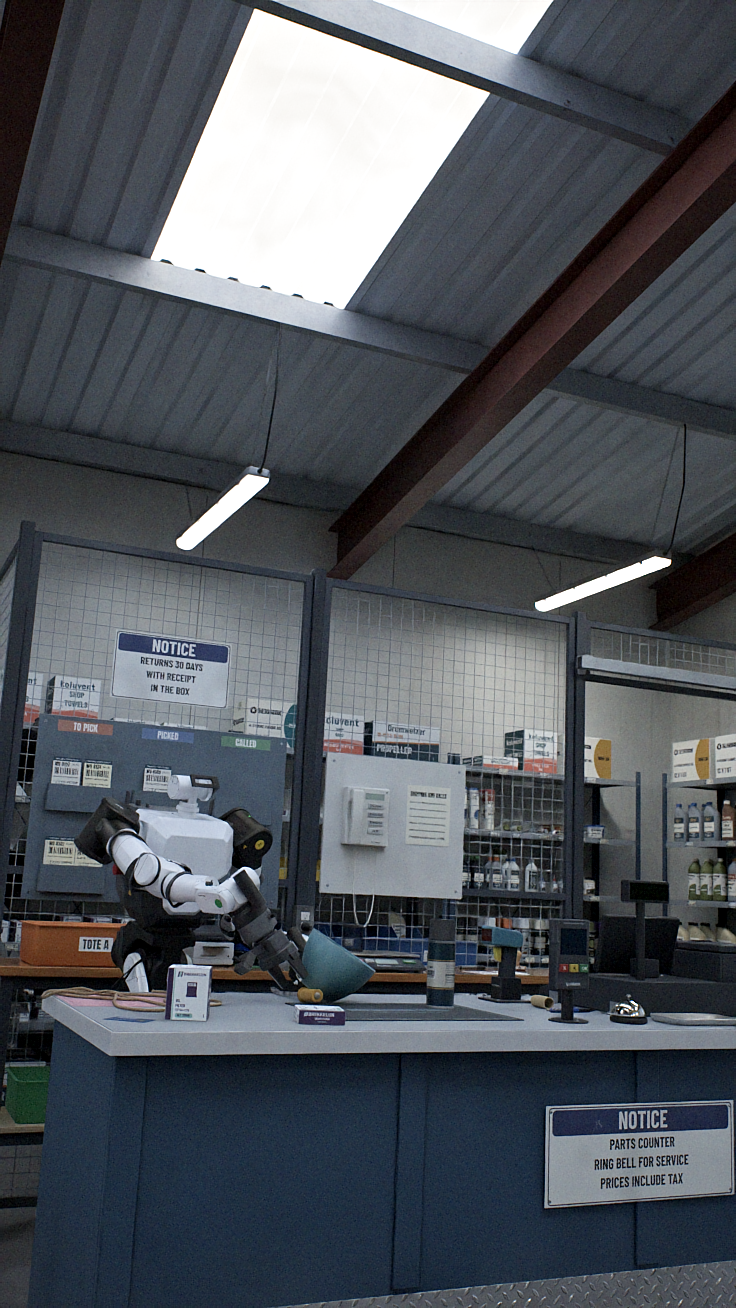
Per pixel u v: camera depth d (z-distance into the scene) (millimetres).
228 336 5584
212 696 4564
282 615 6950
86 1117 2299
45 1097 3725
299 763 4660
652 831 7792
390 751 6593
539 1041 2450
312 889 4597
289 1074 2275
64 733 4294
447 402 5877
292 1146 2254
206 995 2322
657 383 6093
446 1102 2399
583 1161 2494
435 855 4821
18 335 5532
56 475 6527
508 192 4748
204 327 5550
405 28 3918
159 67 4157
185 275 5090
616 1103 2563
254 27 3988
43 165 4564
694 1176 2601
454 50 3988
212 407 6147
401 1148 2336
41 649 6338
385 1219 2307
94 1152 2203
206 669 4572
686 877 7647
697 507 7386
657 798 7852
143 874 2921
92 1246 2128
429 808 4842
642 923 2898
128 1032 2112
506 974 3080
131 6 3924
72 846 4221
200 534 6058
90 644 6451
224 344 5642
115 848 3044
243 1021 2348
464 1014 2665
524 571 7708
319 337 5376
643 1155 2556
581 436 6521
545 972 4699
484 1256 2379
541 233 4980
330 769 4692
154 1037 2130
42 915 6114
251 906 2767
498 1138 2434
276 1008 2627
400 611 7280
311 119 4395
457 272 5232
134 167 4566
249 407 6157
